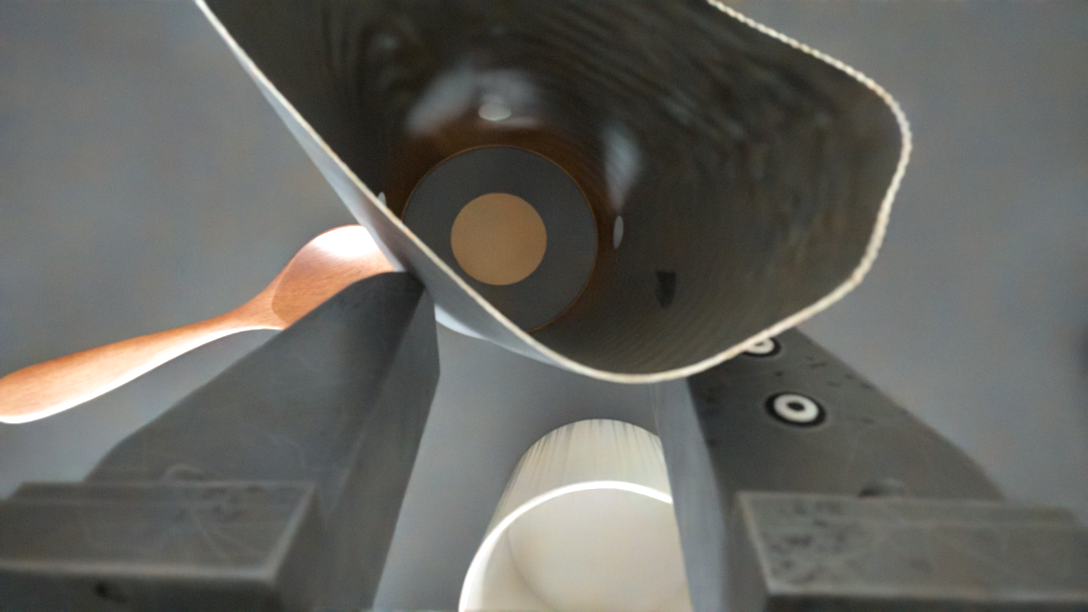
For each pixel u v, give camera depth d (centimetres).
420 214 20.2
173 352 28.3
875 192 9.0
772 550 6.6
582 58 15.5
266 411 10.0
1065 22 25.9
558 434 26.5
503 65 17.4
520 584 26.1
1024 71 26.1
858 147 9.8
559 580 27.4
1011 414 26.3
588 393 27.9
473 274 19.9
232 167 29.3
